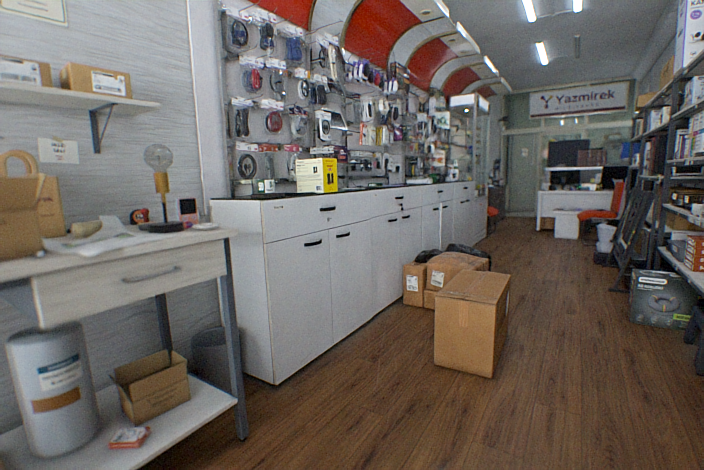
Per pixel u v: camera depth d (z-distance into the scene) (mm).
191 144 1772
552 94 7801
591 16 4316
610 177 5753
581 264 3989
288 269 1781
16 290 912
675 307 2256
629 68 6552
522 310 2715
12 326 1219
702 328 1728
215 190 1889
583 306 2744
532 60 6068
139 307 1606
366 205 2399
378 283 2653
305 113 2220
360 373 1917
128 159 1522
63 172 1323
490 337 1789
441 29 4511
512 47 5421
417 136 3909
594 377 1786
